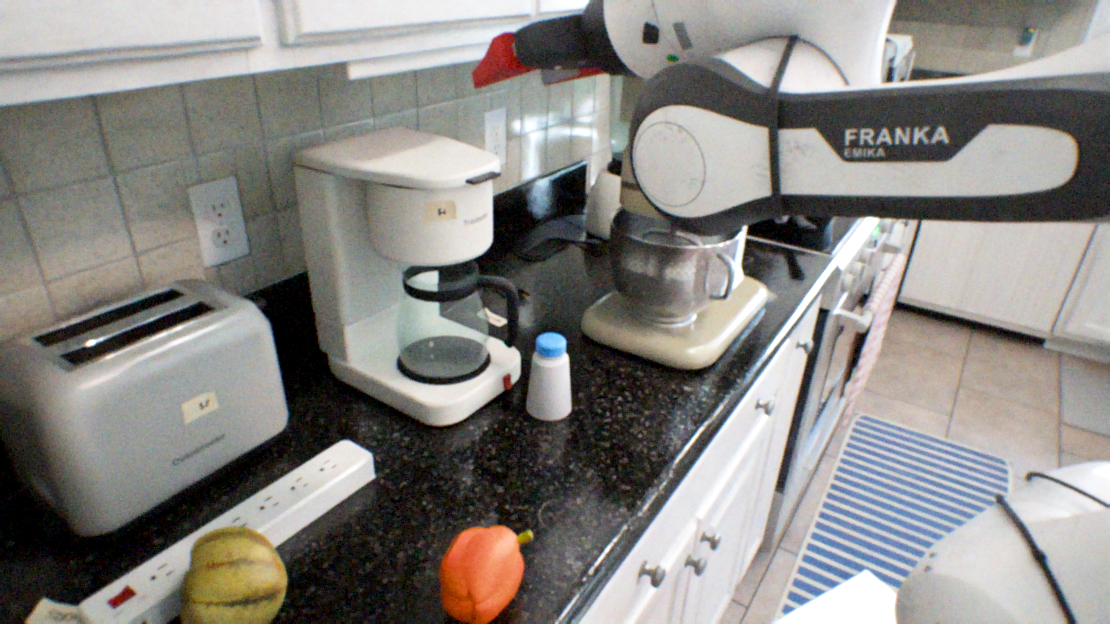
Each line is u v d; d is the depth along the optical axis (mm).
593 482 814
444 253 825
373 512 761
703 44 451
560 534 739
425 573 688
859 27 387
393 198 796
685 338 1053
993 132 287
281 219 1018
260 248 1002
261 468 820
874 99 312
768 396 1269
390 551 712
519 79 1403
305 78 984
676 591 1081
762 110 345
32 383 639
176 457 736
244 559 593
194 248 916
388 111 1133
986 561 424
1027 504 474
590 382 1004
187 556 657
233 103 904
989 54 3156
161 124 834
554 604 660
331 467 774
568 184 1653
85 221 794
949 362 2869
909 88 308
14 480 791
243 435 802
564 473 826
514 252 1418
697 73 368
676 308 1029
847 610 848
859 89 324
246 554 596
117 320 772
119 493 693
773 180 350
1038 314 2891
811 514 2060
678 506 933
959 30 3185
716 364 1057
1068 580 395
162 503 738
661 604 1034
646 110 387
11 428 681
